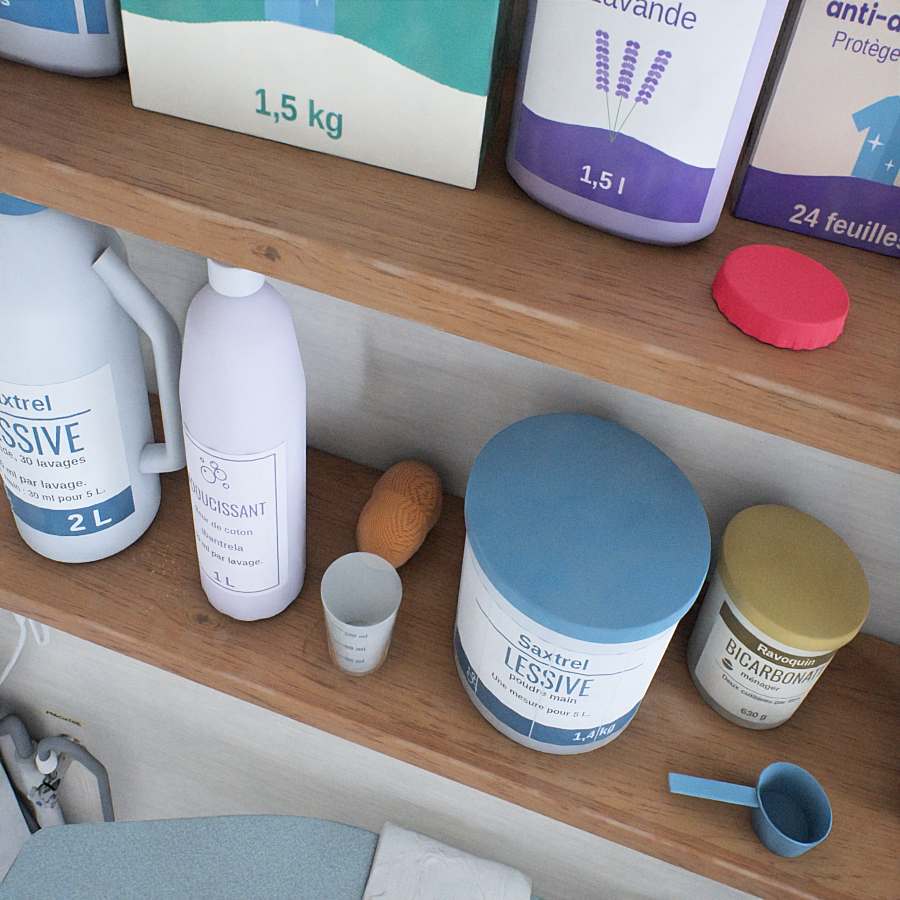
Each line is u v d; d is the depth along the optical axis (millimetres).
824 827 594
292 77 429
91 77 475
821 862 602
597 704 588
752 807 612
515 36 540
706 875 606
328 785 1165
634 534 579
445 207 432
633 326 387
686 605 547
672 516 594
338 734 641
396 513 691
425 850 1062
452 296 393
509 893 1043
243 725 1139
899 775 652
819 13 393
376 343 711
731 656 630
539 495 592
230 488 578
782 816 617
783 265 412
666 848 601
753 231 452
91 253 566
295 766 1162
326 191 428
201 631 661
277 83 433
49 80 467
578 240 427
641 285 408
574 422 643
